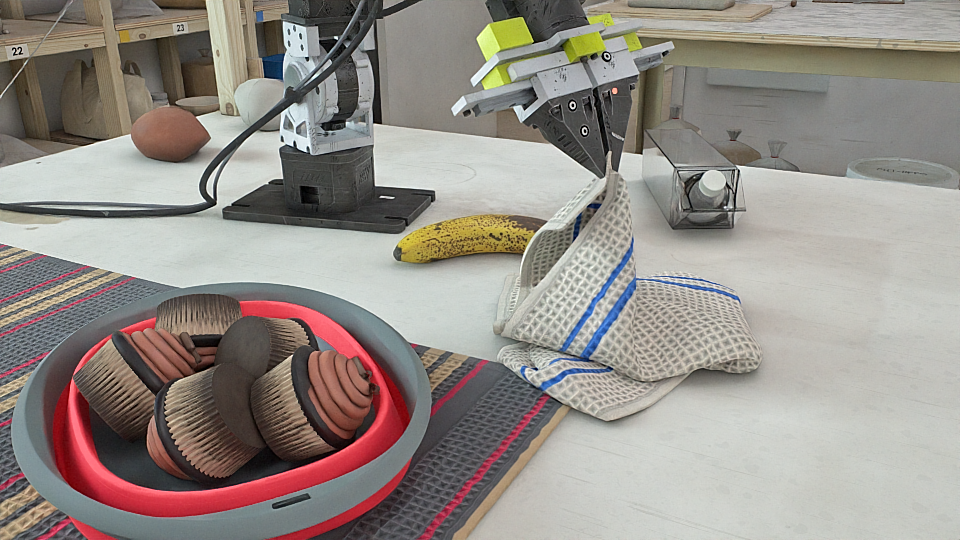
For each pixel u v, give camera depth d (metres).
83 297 0.755
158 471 0.510
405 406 0.557
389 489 0.488
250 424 0.489
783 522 0.475
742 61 2.075
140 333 0.526
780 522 0.475
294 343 0.544
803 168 3.846
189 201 1.014
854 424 0.564
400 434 0.529
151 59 3.131
